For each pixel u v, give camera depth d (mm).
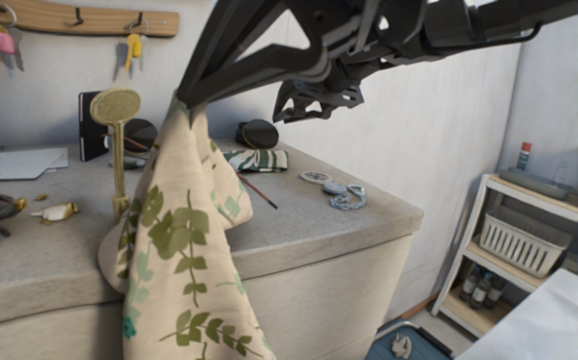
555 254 857
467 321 1125
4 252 135
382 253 279
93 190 241
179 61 446
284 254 207
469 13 219
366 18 103
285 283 221
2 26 277
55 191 224
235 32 120
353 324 303
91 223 187
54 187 231
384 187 823
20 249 140
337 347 306
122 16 359
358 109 678
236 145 481
